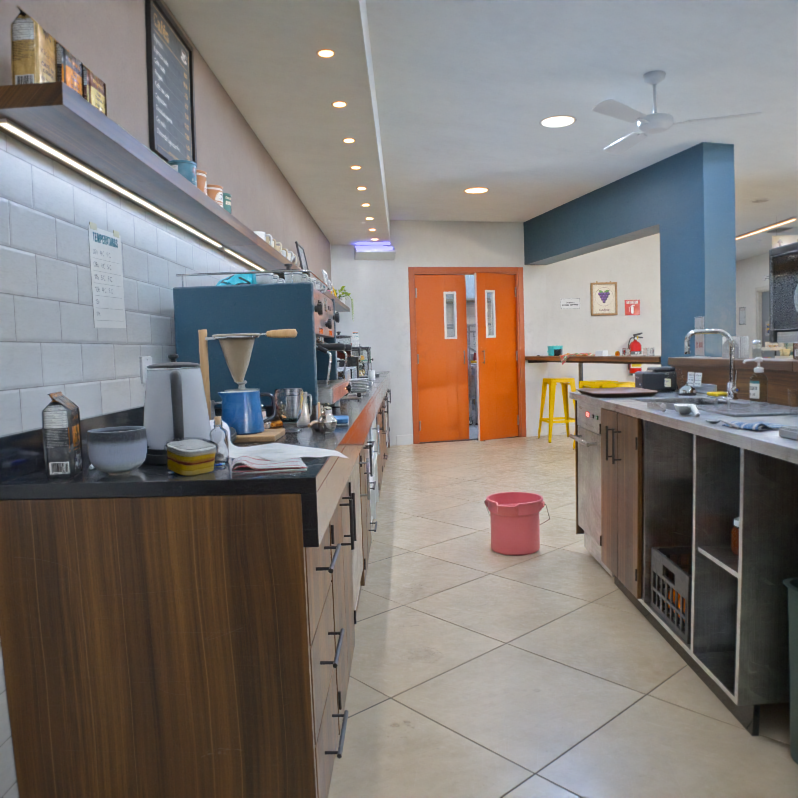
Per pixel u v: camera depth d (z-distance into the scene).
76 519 1.304
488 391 8.568
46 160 1.565
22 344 1.452
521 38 3.451
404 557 3.842
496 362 8.627
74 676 1.328
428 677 2.406
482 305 8.450
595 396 3.378
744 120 4.788
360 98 3.437
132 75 2.094
